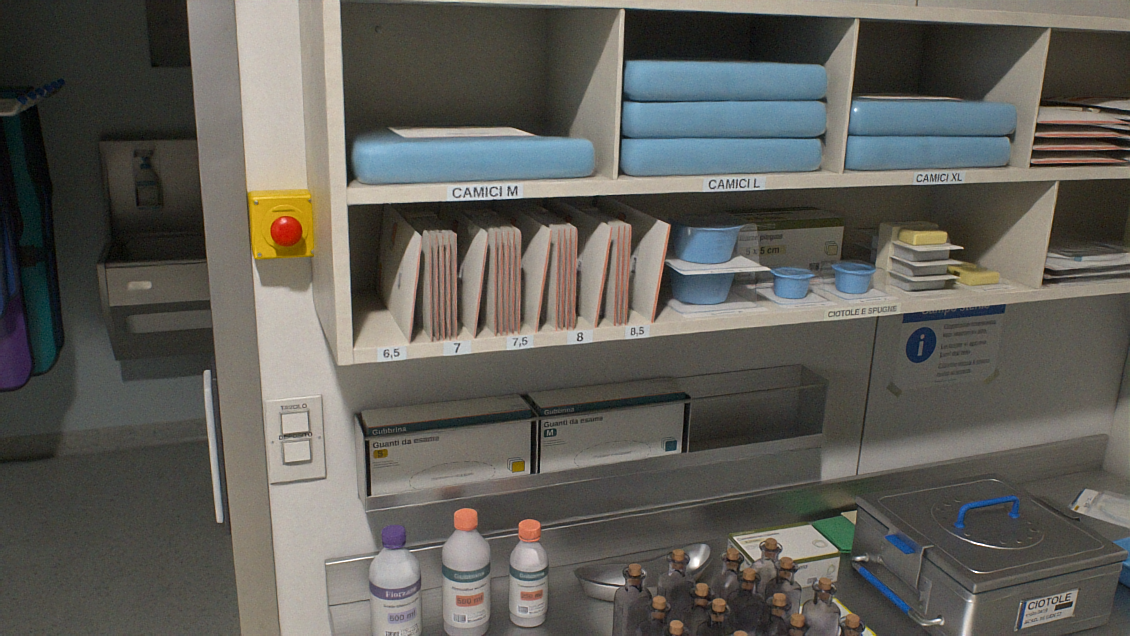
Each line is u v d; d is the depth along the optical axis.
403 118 1.283
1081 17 1.311
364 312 1.224
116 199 3.650
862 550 1.566
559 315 1.177
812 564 1.529
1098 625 1.444
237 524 1.373
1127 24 1.344
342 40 1.227
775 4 1.143
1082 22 1.314
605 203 1.364
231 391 1.314
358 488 1.415
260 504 1.377
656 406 1.485
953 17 1.237
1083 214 1.769
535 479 1.438
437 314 1.112
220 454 1.362
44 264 3.155
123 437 3.992
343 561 1.440
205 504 3.565
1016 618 1.371
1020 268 1.463
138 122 3.667
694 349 1.567
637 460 1.492
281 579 1.430
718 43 1.411
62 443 3.911
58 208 3.655
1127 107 1.465
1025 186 1.441
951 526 1.472
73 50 3.517
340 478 1.416
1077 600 1.404
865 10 1.188
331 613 1.436
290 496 1.397
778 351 1.628
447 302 1.120
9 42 3.436
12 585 3.011
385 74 1.258
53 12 3.458
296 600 1.449
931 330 1.734
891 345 1.712
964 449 1.855
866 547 1.555
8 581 3.031
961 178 1.317
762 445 1.570
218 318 1.279
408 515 1.473
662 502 1.635
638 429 1.486
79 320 3.800
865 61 1.507
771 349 1.621
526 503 1.541
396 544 1.310
